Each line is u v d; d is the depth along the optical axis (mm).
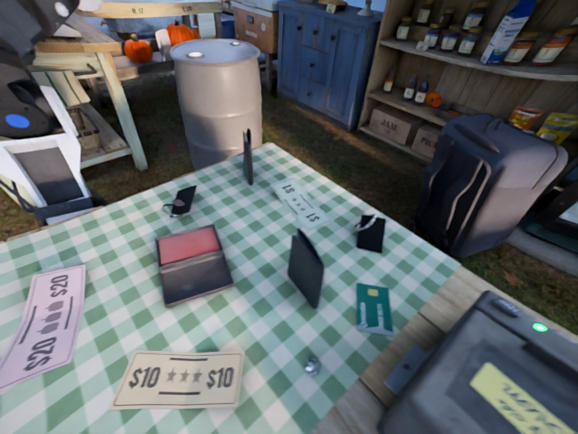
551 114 1711
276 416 370
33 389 392
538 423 280
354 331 455
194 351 423
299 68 2612
